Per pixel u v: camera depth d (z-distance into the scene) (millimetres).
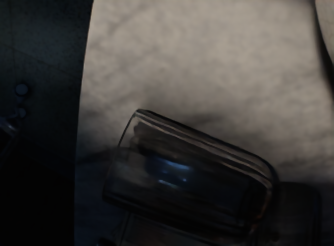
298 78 140
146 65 167
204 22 135
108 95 197
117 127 221
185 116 189
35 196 2031
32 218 1921
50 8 1197
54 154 2293
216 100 171
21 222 1868
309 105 150
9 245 1720
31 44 1411
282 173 202
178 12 135
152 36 151
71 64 1441
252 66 145
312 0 107
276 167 199
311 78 137
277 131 173
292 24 120
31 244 1803
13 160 2128
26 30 1342
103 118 218
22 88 1660
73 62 1425
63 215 2029
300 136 170
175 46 151
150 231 331
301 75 138
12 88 1780
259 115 169
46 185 2118
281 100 155
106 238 484
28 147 2241
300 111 156
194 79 164
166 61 161
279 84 148
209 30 138
